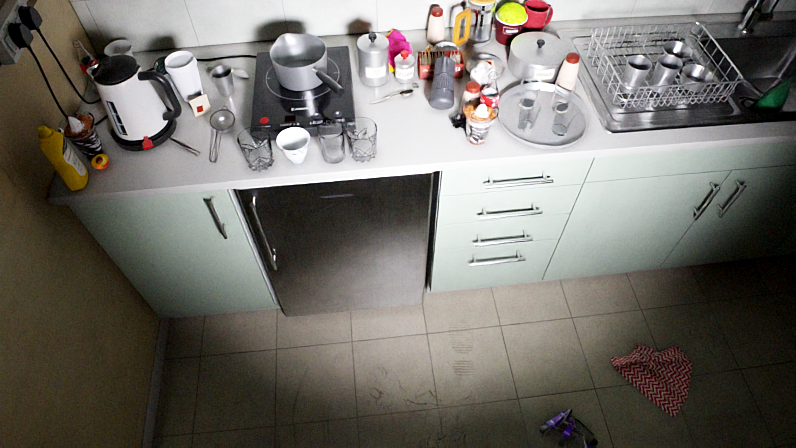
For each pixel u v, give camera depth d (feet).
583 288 7.265
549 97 5.158
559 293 7.222
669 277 7.354
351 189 4.929
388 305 6.904
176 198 4.796
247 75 5.372
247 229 5.471
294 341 6.835
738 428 6.117
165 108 4.846
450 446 6.056
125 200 4.738
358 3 5.515
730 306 7.074
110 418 5.209
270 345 6.803
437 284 6.644
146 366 6.188
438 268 6.327
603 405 6.313
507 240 5.763
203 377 6.552
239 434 6.144
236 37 5.675
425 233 5.650
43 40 4.330
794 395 6.333
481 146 4.782
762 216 6.198
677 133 4.876
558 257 6.434
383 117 5.013
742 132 4.886
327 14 5.579
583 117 4.989
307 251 5.682
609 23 5.925
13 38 3.961
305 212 5.132
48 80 4.651
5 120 4.006
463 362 6.655
